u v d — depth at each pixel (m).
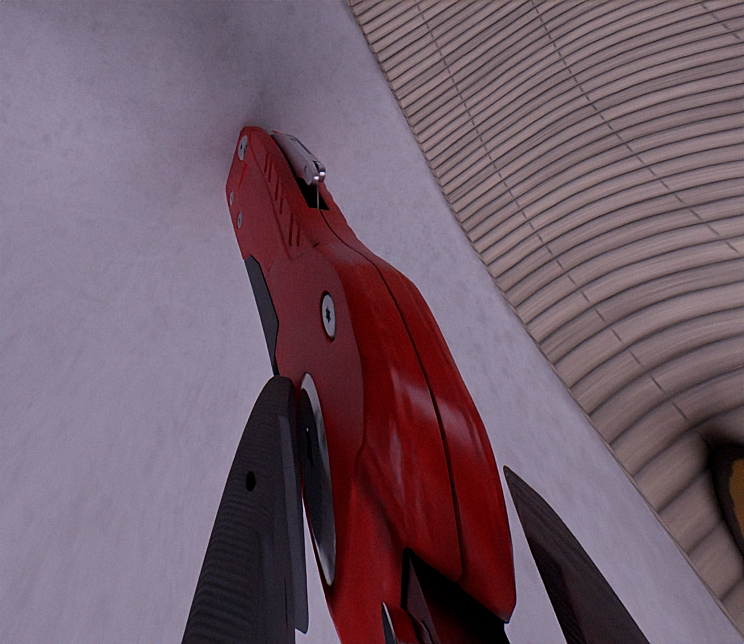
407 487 0.068
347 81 0.192
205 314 0.176
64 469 0.167
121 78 0.169
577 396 0.207
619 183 0.218
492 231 0.204
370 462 0.070
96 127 0.166
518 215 0.207
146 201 0.171
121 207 0.168
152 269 0.171
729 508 0.210
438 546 0.068
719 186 0.225
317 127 0.188
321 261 0.087
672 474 0.211
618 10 0.221
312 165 0.121
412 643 0.066
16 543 0.165
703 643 0.213
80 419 0.167
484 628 0.070
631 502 0.212
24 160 0.160
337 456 0.075
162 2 0.172
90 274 0.166
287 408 0.081
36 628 0.167
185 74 0.175
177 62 0.174
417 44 0.195
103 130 0.167
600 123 0.218
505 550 0.070
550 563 0.074
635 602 0.210
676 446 0.213
